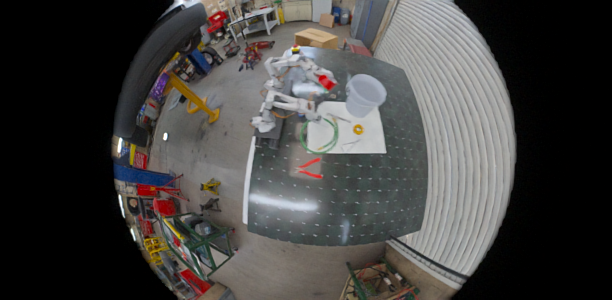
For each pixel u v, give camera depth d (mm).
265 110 438
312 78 501
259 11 1516
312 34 1141
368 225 539
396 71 828
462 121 360
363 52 1215
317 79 513
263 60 1820
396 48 1025
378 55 1582
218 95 1635
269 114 514
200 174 1296
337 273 1004
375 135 657
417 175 602
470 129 286
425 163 621
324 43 1110
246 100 1580
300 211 562
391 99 733
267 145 641
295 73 770
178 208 1087
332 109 692
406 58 895
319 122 562
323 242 519
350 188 592
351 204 571
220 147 1403
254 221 539
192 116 1548
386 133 666
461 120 370
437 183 602
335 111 689
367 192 585
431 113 709
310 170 613
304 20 2447
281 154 630
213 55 1638
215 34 2233
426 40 455
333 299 809
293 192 585
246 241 1106
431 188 662
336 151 633
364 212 559
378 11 941
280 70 781
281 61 418
